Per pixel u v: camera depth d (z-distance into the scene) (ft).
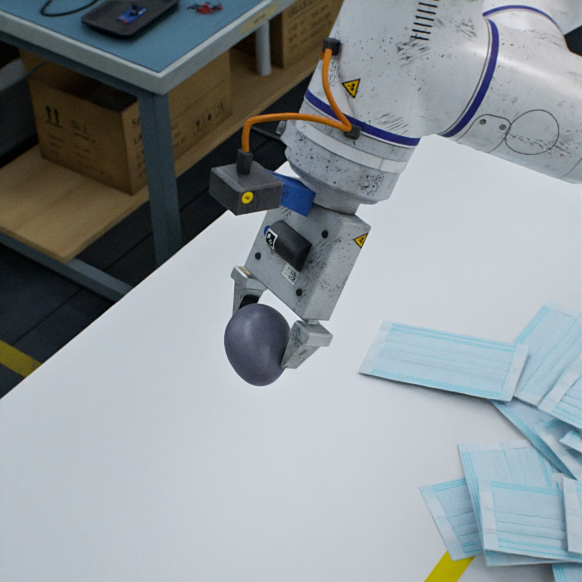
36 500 4.241
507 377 4.541
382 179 3.240
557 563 3.932
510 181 5.501
